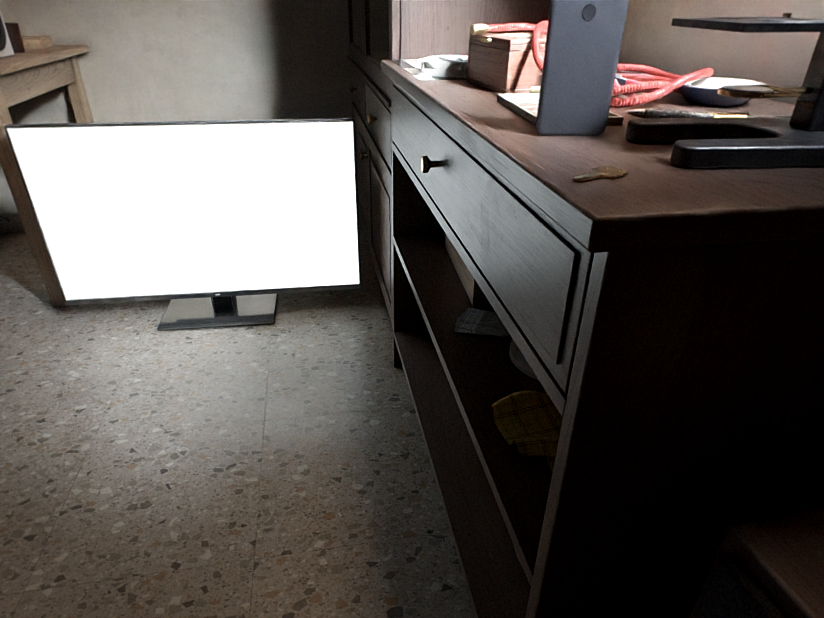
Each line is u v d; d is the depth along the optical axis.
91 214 1.648
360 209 2.407
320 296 1.971
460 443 1.152
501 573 0.893
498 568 0.900
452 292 1.131
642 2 1.039
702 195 0.388
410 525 1.119
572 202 0.379
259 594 0.989
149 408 1.434
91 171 1.588
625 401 0.446
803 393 0.476
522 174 0.461
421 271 1.217
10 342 1.704
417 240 1.371
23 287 2.024
